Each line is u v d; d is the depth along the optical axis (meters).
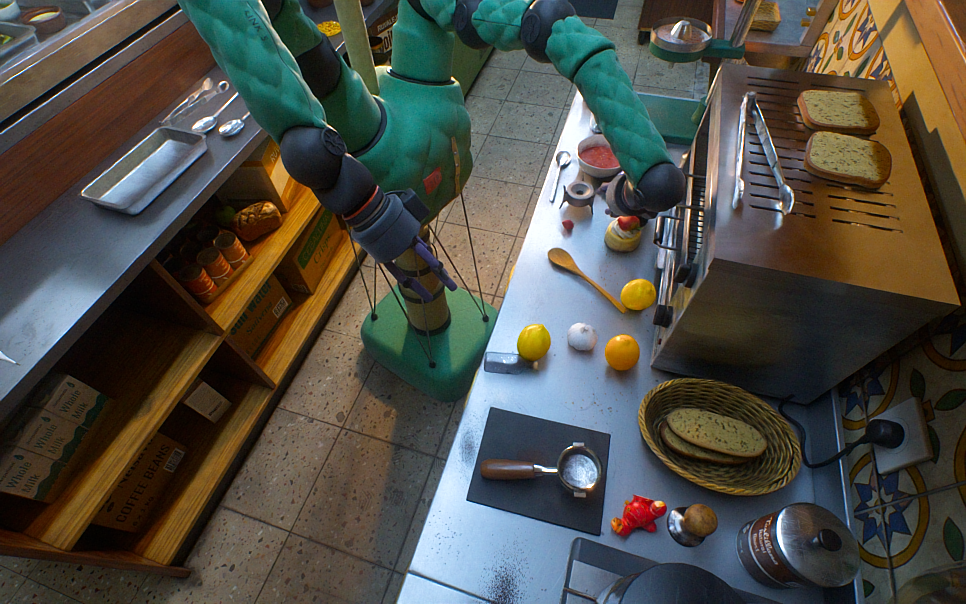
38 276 1.034
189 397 1.499
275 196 1.629
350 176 0.524
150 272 1.142
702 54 1.081
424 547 0.691
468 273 2.161
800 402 0.771
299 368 1.907
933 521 0.524
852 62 0.988
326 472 1.660
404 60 0.999
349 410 1.792
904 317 0.558
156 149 1.279
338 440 1.726
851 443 0.694
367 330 1.791
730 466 0.736
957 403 0.530
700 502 0.712
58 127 1.150
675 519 0.688
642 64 3.151
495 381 0.843
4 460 1.021
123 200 1.165
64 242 1.093
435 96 1.021
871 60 0.911
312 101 0.500
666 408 0.788
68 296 0.997
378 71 1.097
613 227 0.988
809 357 0.671
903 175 0.640
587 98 0.727
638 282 0.870
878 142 0.683
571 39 0.712
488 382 0.842
